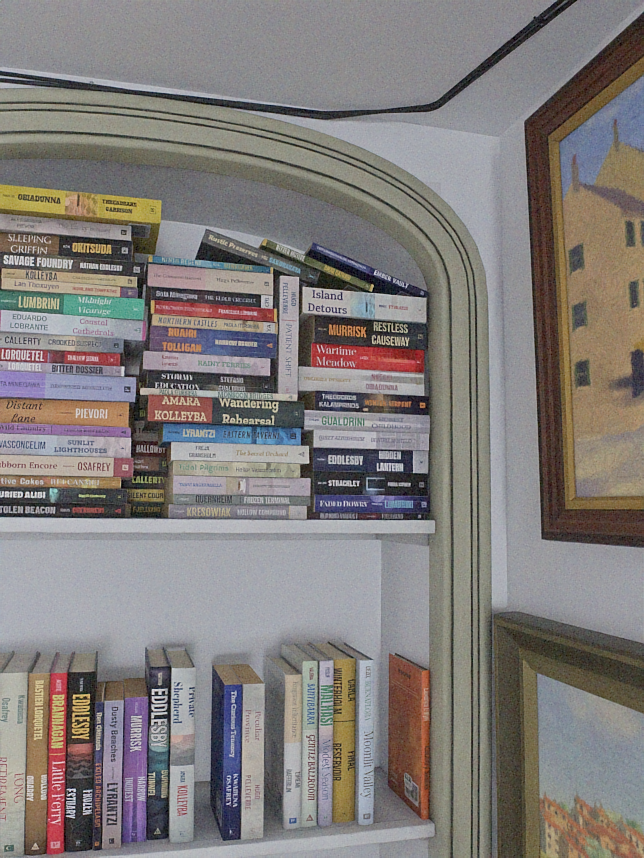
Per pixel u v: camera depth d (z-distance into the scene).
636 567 0.943
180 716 1.140
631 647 0.882
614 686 0.919
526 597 1.195
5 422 1.120
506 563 1.259
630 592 0.952
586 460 1.032
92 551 1.373
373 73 1.138
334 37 1.048
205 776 1.388
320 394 1.233
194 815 1.226
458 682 1.204
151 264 1.188
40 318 1.127
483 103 1.219
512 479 1.253
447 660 1.202
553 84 1.158
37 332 1.124
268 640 1.442
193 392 1.162
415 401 1.277
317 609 1.473
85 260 1.154
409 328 1.296
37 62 1.107
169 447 1.213
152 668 1.154
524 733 1.115
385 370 1.280
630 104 0.944
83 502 1.121
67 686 1.118
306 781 1.194
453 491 1.233
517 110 1.239
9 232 1.141
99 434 1.140
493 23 1.010
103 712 1.129
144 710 1.142
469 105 1.226
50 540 1.356
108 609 1.371
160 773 1.141
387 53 1.085
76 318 1.143
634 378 0.936
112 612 1.373
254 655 1.433
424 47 1.069
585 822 0.983
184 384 1.185
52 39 1.050
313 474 1.230
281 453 1.207
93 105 1.133
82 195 1.140
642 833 0.874
